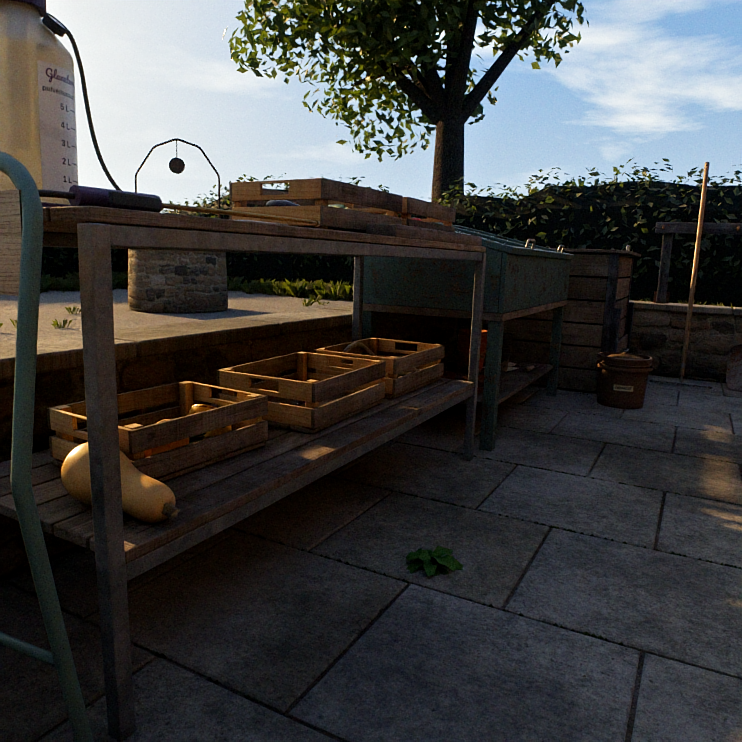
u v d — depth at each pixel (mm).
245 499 1101
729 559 1538
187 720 947
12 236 689
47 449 1408
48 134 967
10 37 912
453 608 1290
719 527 1731
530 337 3642
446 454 2329
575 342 3521
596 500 1912
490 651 1148
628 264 3858
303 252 1174
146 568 910
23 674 1031
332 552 1523
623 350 3729
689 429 2799
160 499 945
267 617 1235
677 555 1555
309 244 1188
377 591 1349
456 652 1143
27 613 1209
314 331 2357
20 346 679
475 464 2223
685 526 1733
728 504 1905
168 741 903
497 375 2331
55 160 983
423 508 1813
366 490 1939
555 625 1240
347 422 1600
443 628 1217
